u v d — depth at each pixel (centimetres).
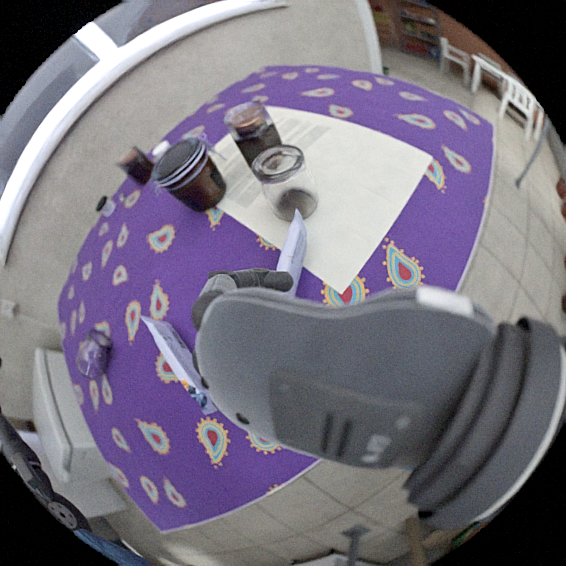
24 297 46.3
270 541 63.5
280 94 43.6
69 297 50.4
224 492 20.6
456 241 21.3
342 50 76.0
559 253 45.7
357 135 31.1
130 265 39.5
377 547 40.2
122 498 98.8
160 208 41.5
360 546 45.5
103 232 50.5
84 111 32.9
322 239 27.5
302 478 79.4
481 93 99.5
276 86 46.4
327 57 77.3
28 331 51.8
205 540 69.7
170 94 53.2
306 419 5.0
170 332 27.5
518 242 70.2
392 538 41.1
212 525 76.3
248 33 45.8
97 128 42.1
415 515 46.0
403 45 164.6
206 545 66.8
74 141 37.9
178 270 33.9
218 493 20.8
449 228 22.1
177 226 37.4
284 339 5.5
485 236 82.0
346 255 25.8
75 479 40.8
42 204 40.2
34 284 50.0
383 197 26.4
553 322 43.6
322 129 33.9
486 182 20.8
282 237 29.4
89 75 24.3
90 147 45.0
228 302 7.0
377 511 57.6
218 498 20.4
